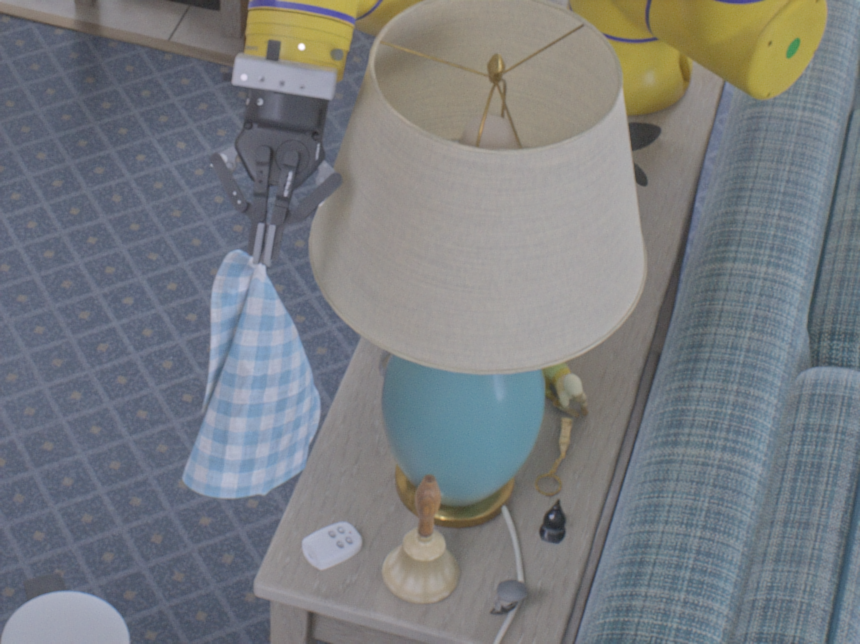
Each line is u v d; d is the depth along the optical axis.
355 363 2.480
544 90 2.153
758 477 2.255
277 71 1.903
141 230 3.771
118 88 4.073
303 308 3.630
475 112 2.209
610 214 1.974
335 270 2.042
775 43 2.598
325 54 1.959
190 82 4.091
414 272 1.961
